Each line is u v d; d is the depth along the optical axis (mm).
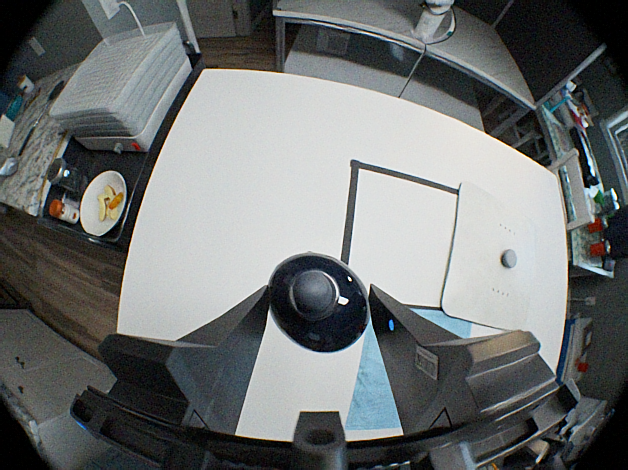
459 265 454
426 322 79
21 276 1043
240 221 453
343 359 416
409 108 554
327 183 484
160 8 605
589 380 816
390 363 89
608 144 916
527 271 467
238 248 442
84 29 348
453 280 448
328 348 116
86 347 1059
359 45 1473
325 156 497
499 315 436
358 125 523
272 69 1615
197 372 56
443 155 532
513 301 444
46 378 511
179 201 449
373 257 462
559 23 447
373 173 499
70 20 278
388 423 390
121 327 382
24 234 1122
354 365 415
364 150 510
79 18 292
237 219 453
